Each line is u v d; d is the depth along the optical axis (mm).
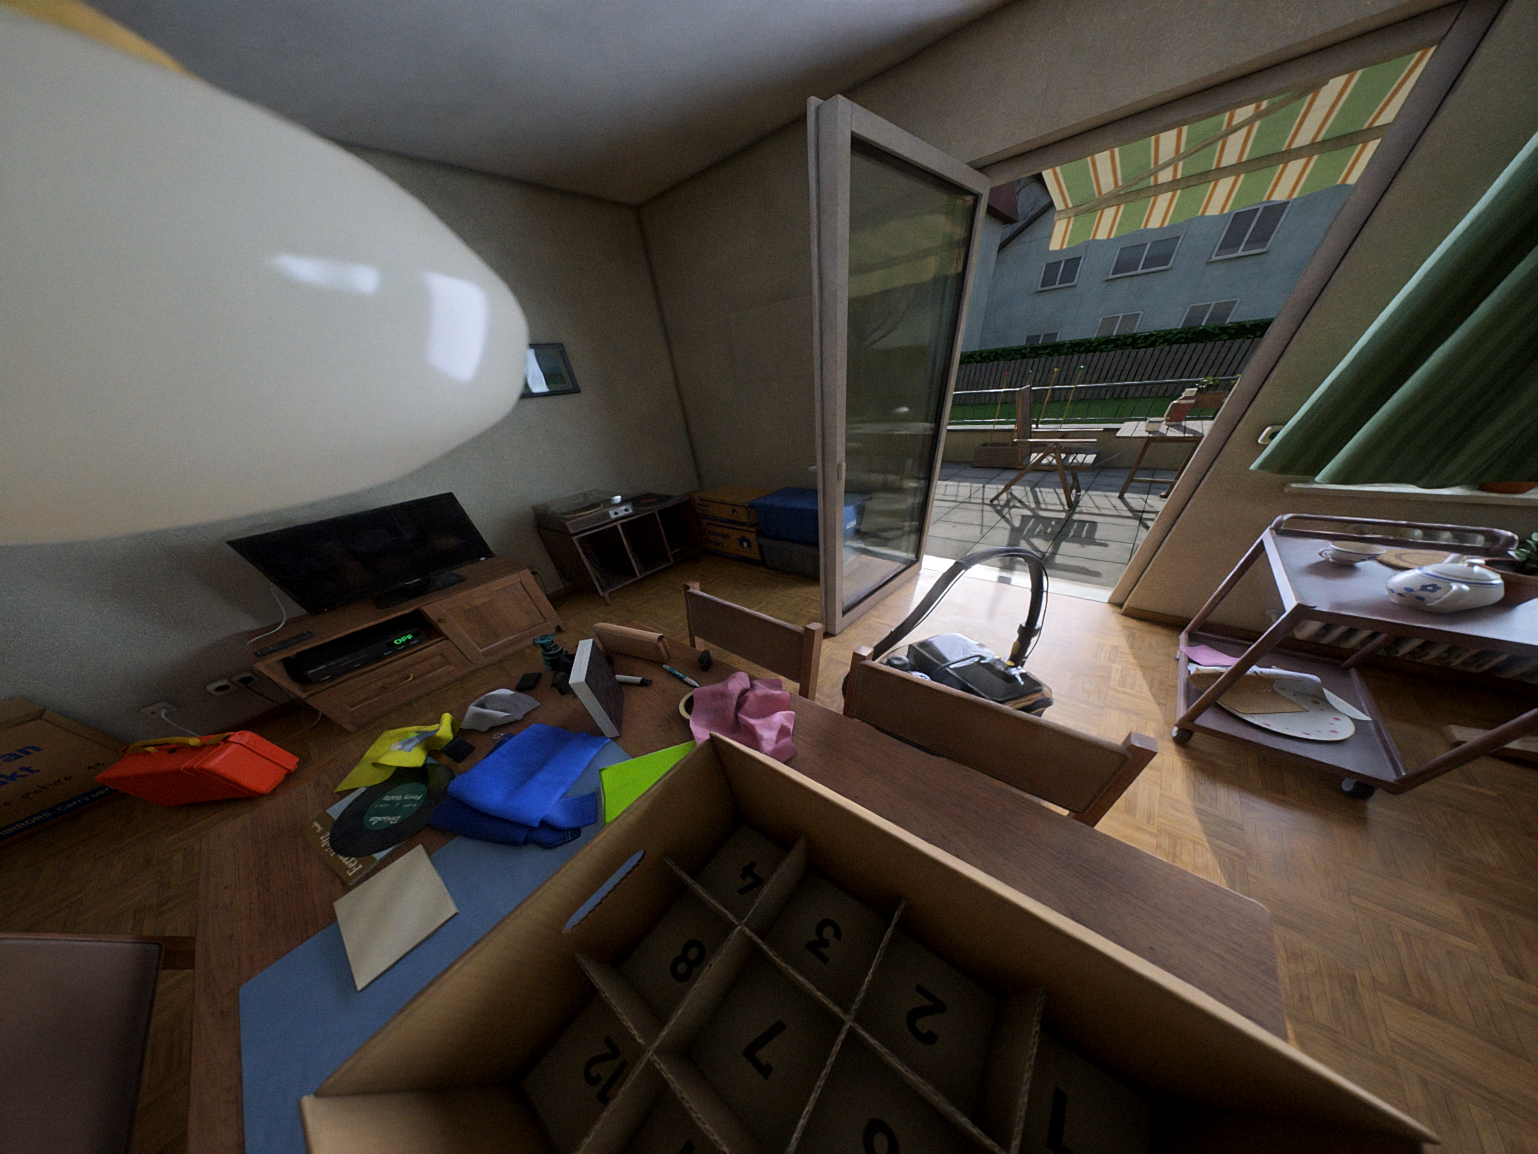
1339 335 1173
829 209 1024
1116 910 465
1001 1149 260
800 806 409
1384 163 1043
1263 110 1581
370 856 602
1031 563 1082
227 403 99
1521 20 836
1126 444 4003
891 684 715
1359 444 1123
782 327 2139
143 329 83
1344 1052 739
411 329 121
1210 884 478
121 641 1500
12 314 72
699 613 1067
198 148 84
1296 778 1186
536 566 2549
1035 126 1277
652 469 2918
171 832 1392
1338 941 870
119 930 1127
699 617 1077
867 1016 404
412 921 518
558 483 2463
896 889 394
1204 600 1738
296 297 96
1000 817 570
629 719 809
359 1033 433
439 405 144
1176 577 1749
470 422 170
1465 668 1330
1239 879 984
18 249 69
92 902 1204
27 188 68
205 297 86
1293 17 963
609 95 1372
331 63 1134
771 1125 351
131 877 1261
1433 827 1042
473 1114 317
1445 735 1255
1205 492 1537
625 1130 326
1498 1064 711
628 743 754
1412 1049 734
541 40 1133
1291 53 1015
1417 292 985
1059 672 1660
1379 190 1066
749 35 1192
